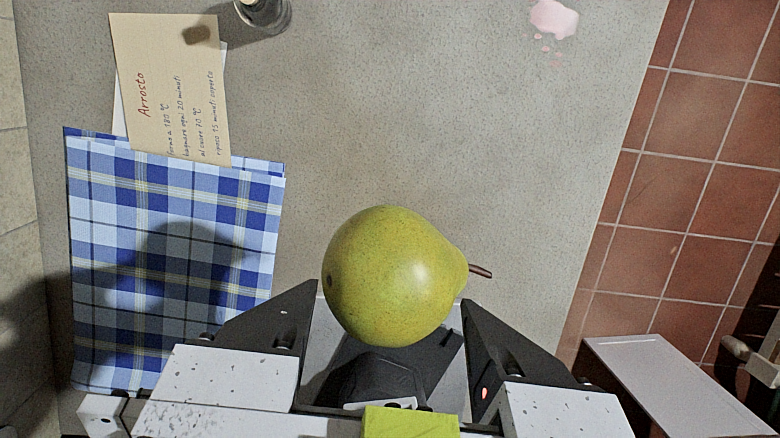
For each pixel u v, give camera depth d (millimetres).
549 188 471
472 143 452
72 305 492
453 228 481
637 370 1421
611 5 415
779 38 1293
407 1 406
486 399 166
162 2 399
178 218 460
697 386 1340
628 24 421
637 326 1597
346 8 406
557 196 474
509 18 415
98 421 135
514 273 502
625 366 1442
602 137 456
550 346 537
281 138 442
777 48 1302
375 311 179
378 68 424
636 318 1586
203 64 414
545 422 141
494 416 157
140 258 472
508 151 456
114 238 464
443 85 432
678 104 1343
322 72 423
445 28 415
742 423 1198
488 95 437
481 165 460
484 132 448
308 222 472
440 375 514
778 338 1427
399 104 436
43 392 503
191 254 473
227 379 136
